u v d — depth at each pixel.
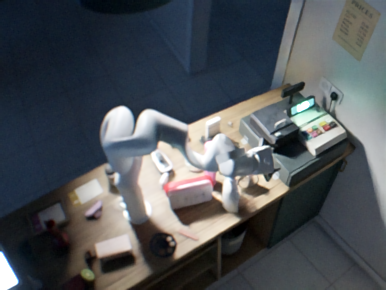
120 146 0.986
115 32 3.334
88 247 1.226
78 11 3.335
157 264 1.317
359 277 2.557
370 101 1.947
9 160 2.017
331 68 2.041
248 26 4.121
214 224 1.542
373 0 1.693
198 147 1.780
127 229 1.358
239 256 2.256
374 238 2.383
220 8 4.191
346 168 2.286
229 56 3.675
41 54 2.769
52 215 1.224
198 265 1.850
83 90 2.731
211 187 1.542
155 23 3.496
